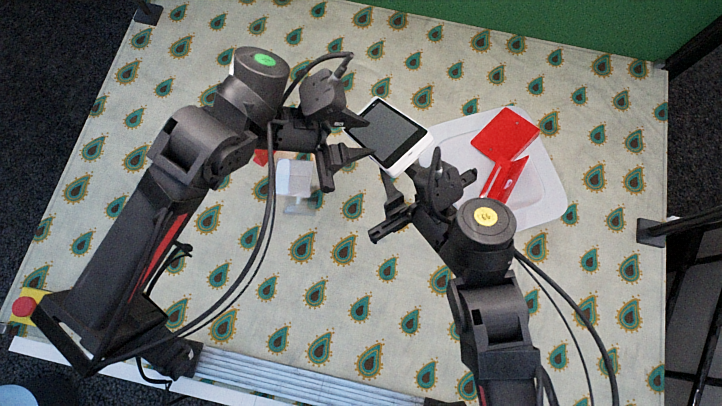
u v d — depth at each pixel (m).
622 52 1.066
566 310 0.894
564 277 0.914
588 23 1.003
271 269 0.908
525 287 0.906
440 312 0.888
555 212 0.930
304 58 1.059
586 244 0.935
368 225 0.939
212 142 0.405
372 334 0.873
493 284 0.470
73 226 0.927
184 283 0.896
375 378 0.849
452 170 0.452
